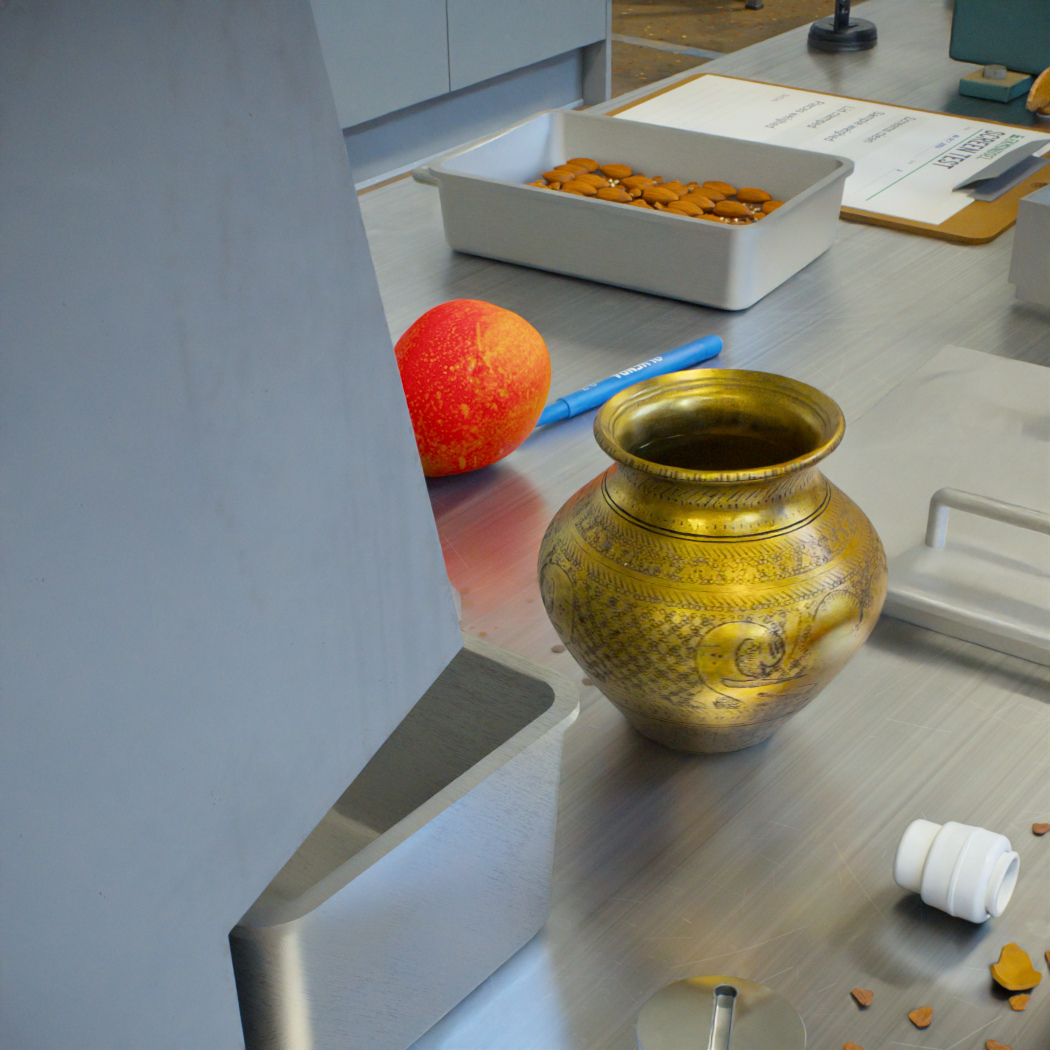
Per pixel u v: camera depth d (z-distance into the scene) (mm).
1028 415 803
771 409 593
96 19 281
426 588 406
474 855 479
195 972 386
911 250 1023
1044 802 589
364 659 396
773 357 896
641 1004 511
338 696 393
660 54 4312
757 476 536
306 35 318
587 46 3879
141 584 332
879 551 584
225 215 317
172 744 354
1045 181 1115
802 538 558
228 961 394
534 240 984
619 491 570
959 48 1311
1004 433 788
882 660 662
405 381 755
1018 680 650
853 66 1357
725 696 562
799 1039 474
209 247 317
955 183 1110
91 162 290
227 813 376
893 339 915
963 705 637
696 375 599
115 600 328
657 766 607
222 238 318
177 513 333
